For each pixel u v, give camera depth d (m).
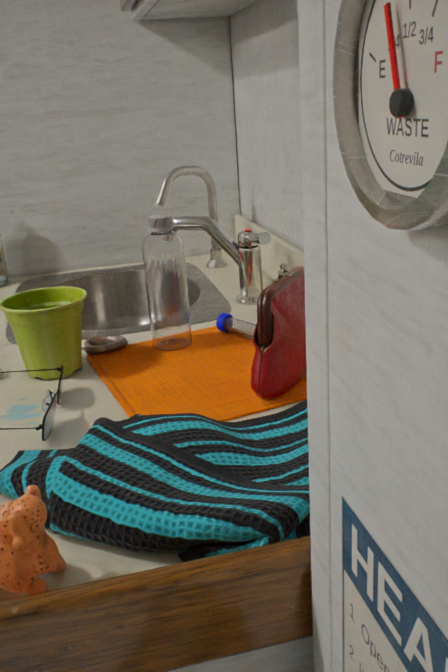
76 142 1.134
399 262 0.218
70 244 1.188
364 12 0.204
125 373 0.714
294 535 0.433
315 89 0.268
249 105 1.087
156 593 0.363
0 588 0.407
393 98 0.186
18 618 0.349
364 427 0.268
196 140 1.181
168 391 0.662
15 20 1.054
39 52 1.076
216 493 0.451
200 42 1.129
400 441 0.237
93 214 1.180
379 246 0.231
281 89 0.921
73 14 1.070
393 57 0.184
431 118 0.176
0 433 0.605
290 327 0.636
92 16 1.078
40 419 0.627
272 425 0.580
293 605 0.389
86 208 1.174
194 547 0.421
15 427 0.615
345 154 0.217
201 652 0.384
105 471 0.464
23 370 0.681
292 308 0.642
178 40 1.120
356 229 0.248
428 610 0.234
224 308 0.915
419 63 0.178
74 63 1.094
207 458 0.498
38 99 1.099
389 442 0.246
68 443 0.578
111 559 0.426
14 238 1.162
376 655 0.290
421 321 0.209
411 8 0.178
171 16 1.074
